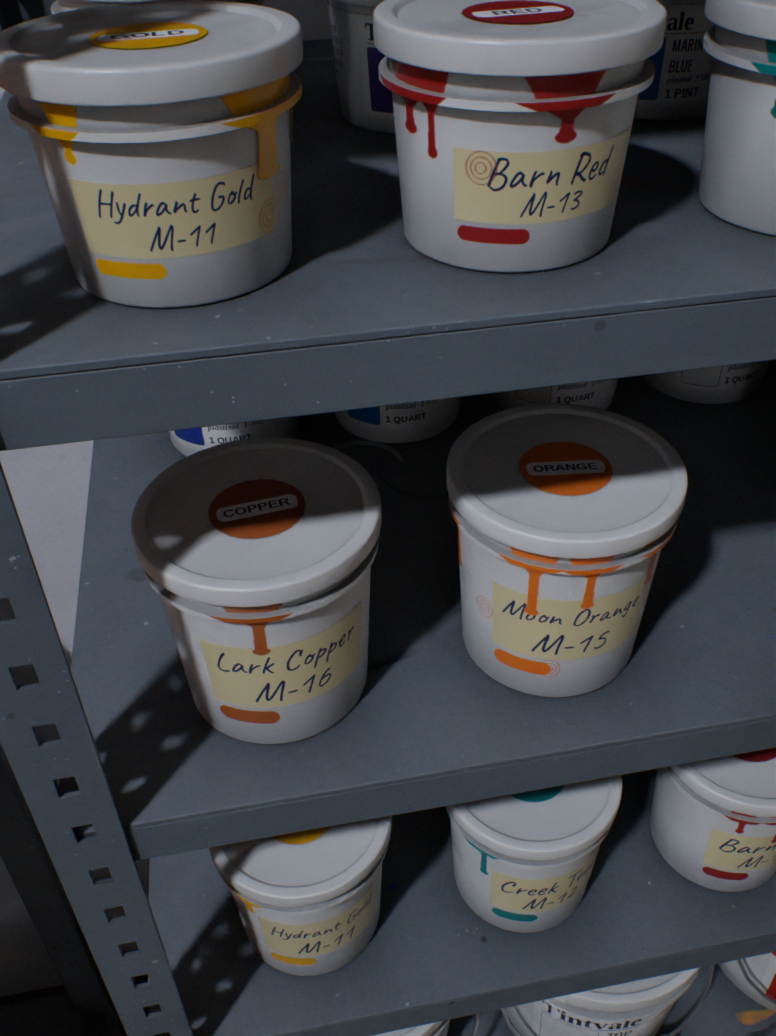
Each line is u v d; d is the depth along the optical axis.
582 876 0.671
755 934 0.697
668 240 0.394
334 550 0.454
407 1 0.368
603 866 0.742
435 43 0.319
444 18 0.347
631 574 0.485
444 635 0.580
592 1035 0.837
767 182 0.382
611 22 0.336
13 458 0.882
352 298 0.357
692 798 0.667
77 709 0.419
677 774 0.669
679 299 0.353
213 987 0.675
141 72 0.292
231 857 0.617
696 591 0.606
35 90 0.302
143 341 0.334
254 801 0.490
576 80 0.324
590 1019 0.814
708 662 0.558
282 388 0.344
